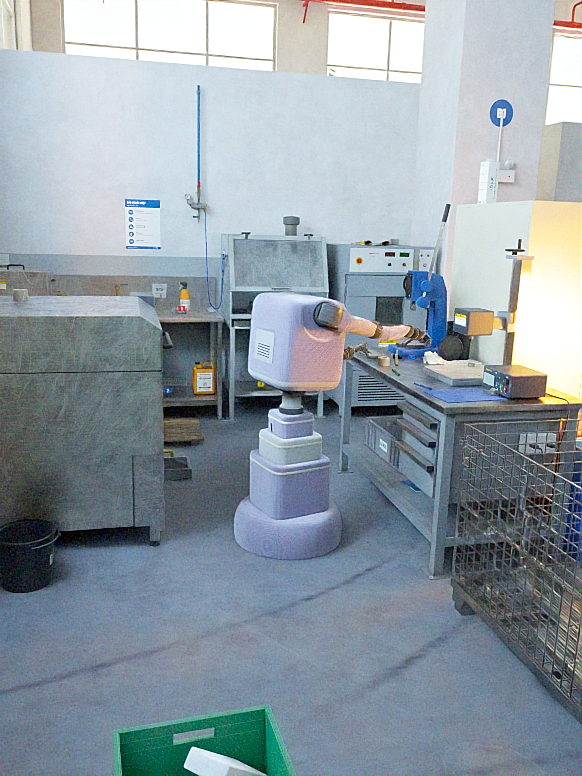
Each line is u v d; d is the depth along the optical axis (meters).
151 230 6.030
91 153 5.784
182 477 4.501
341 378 5.948
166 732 1.814
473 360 4.255
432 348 4.396
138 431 3.372
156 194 5.974
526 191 5.891
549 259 3.793
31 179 5.724
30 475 3.305
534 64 5.660
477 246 4.293
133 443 3.379
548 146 8.366
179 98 5.845
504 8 5.502
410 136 6.367
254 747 1.901
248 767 1.809
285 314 3.228
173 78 5.800
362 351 4.054
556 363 3.948
